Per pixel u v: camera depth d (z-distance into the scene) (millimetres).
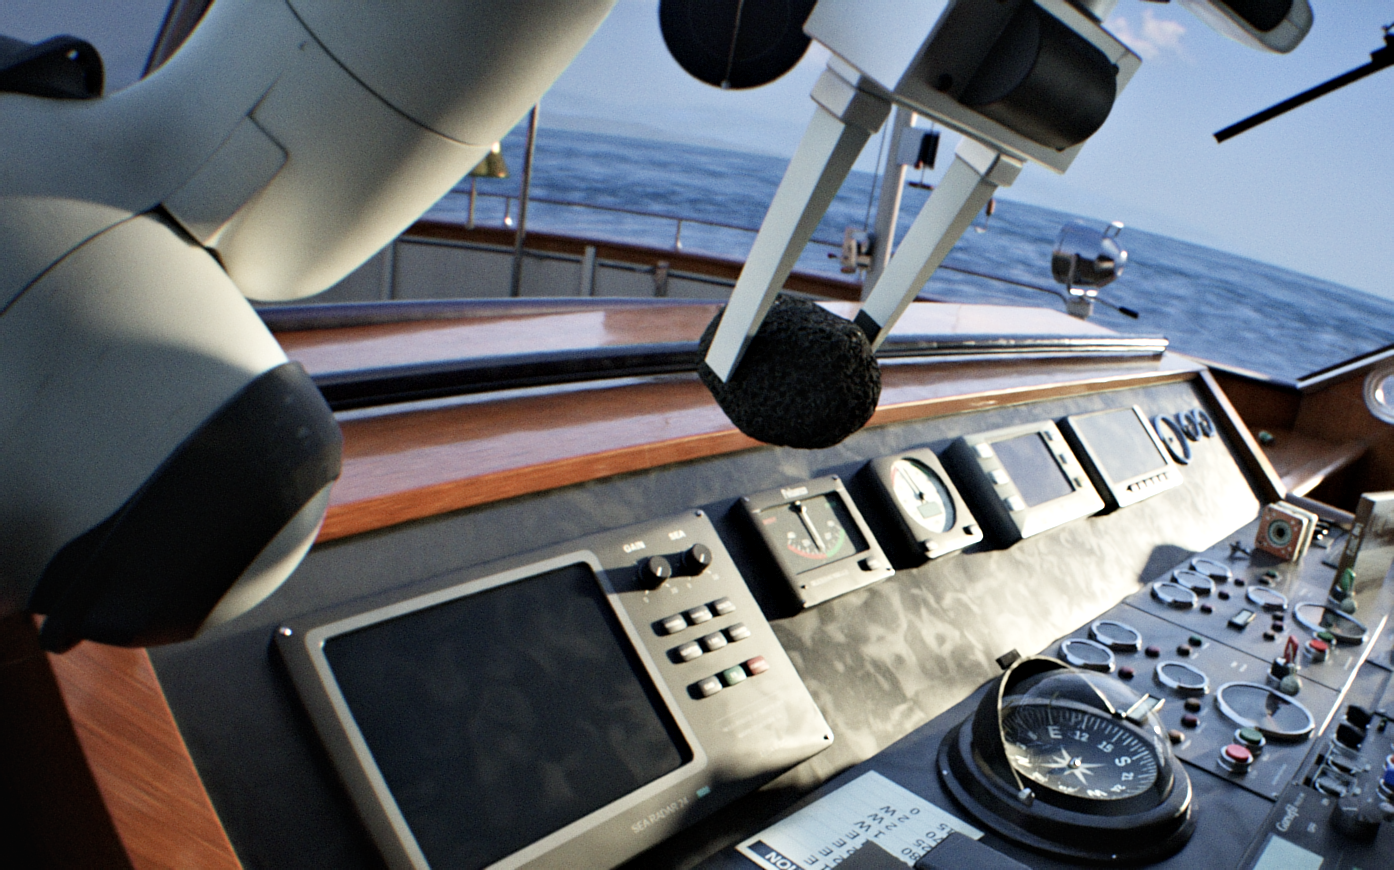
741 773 669
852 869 540
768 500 815
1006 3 281
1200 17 341
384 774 488
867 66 287
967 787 763
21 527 213
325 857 460
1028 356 1447
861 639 849
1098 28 317
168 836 386
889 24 280
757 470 846
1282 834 761
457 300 935
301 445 264
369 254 311
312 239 279
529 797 549
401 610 532
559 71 292
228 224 251
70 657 379
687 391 877
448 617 557
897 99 308
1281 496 1830
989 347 1329
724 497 802
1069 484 1207
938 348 1231
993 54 293
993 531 1078
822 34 294
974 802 754
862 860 549
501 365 730
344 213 277
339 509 526
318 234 279
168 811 390
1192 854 765
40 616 374
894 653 873
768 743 699
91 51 225
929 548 938
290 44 229
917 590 936
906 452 987
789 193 325
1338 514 1809
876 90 299
